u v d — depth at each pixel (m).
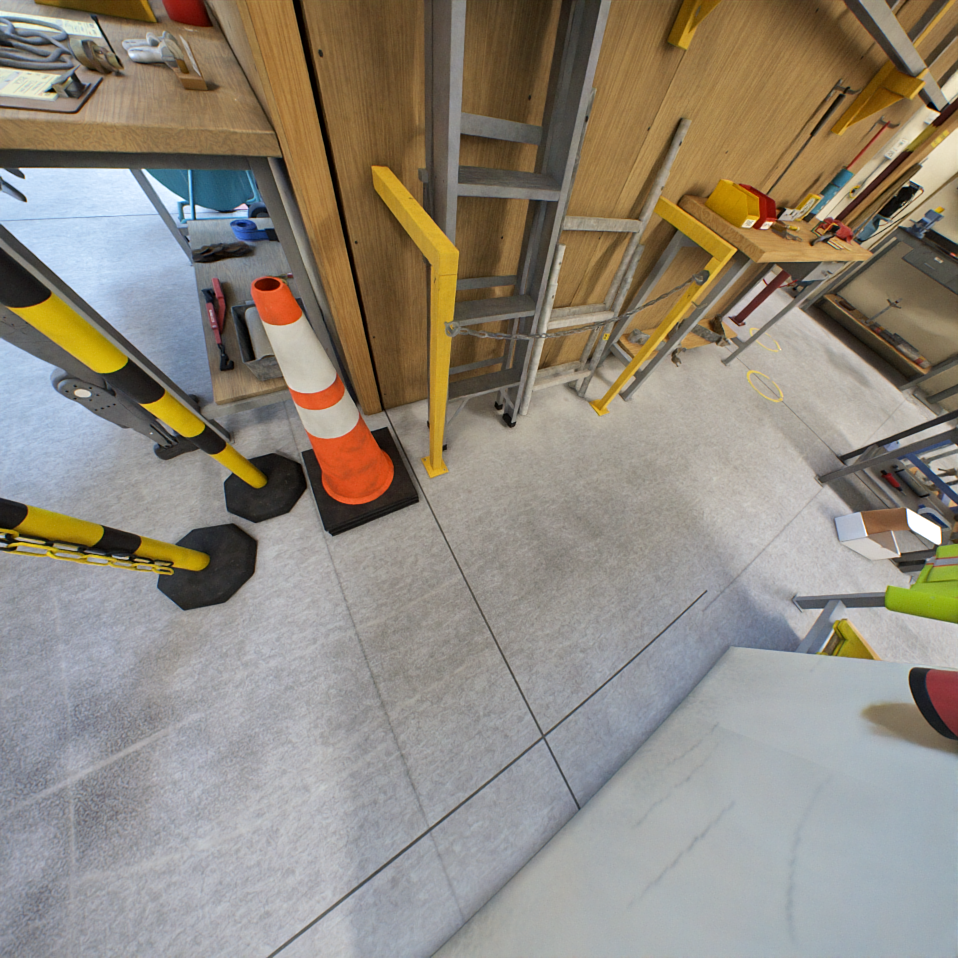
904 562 1.538
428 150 0.552
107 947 0.529
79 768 0.633
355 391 1.212
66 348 0.432
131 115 0.411
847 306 2.978
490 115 0.594
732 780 0.651
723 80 0.731
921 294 2.721
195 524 0.931
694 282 0.957
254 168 0.537
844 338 3.092
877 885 0.394
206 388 1.167
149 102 0.445
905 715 0.572
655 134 0.782
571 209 0.873
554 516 1.228
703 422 1.747
